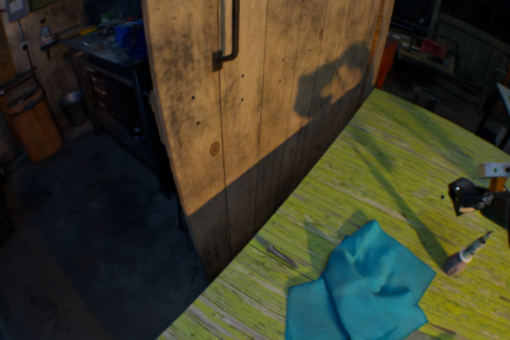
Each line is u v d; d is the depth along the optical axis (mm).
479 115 2682
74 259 1208
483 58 2912
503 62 2668
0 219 1163
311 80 776
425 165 699
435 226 540
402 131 820
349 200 600
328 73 844
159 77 382
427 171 681
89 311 1008
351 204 591
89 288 1101
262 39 513
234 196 775
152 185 1648
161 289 1160
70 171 1700
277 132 778
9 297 924
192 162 553
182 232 1412
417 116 905
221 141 594
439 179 658
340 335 375
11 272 1045
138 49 957
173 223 1451
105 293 1098
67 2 1576
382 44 1136
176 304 1110
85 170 1715
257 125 675
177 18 343
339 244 504
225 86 510
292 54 626
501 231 512
